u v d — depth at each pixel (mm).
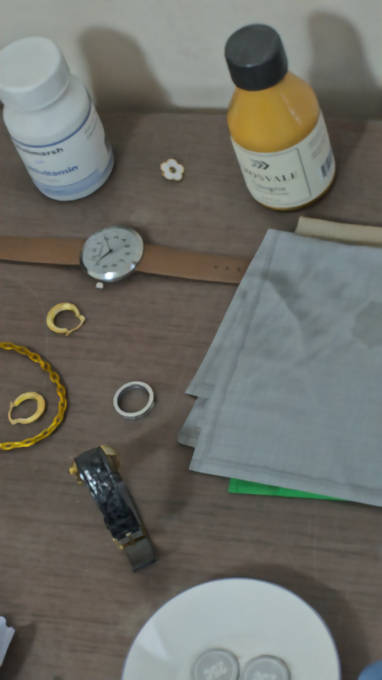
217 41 1024
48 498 919
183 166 1019
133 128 1047
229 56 894
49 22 1052
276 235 951
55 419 942
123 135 1046
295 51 1012
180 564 875
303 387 895
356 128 996
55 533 906
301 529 866
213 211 994
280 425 889
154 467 911
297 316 920
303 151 933
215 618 837
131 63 1065
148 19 1024
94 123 995
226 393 911
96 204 1022
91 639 866
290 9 981
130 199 1017
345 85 1026
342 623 832
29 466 934
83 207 1024
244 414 899
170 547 882
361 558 847
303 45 1005
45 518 913
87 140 993
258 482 884
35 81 951
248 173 958
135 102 1098
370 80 1016
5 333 989
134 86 1084
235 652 831
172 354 947
